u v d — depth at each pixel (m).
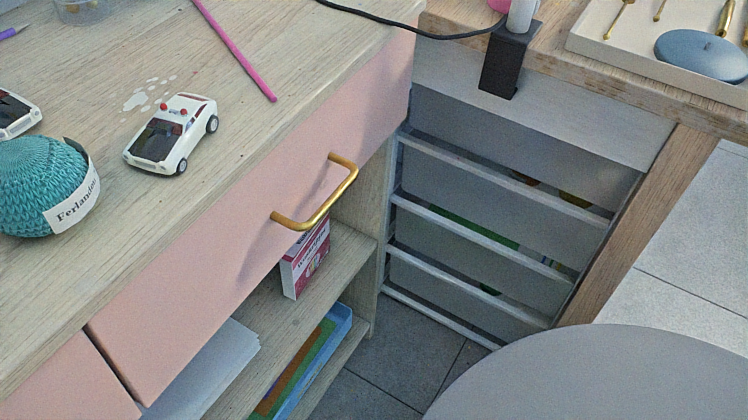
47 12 0.550
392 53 0.600
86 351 0.364
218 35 0.535
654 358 0.697
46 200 0.335
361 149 0.639
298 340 0.804
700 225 1.463
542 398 0.656
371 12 0.575
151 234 0.373
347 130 0.582
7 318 0.327
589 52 0.603
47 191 0.335
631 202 0.684
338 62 0.513
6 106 0.421
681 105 0.569
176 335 0.455
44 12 0.549
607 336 0.714
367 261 0.994
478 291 1.079
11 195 0.327
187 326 0.464
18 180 0.327
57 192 0.339
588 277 0.806
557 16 0.664
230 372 0.739
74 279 0.347
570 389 0.665
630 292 1.313
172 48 0.517
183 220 0.390
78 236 0.369
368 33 0.548
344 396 1.118
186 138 0.407
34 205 0.332
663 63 0.569
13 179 0.328
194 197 0.397
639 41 0.631
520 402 0.652
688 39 0.606
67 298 0.338
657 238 1.427
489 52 0.639
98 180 0.376
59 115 0.449
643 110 0.611
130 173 0.409
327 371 1.073
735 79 0.568
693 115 0.569
